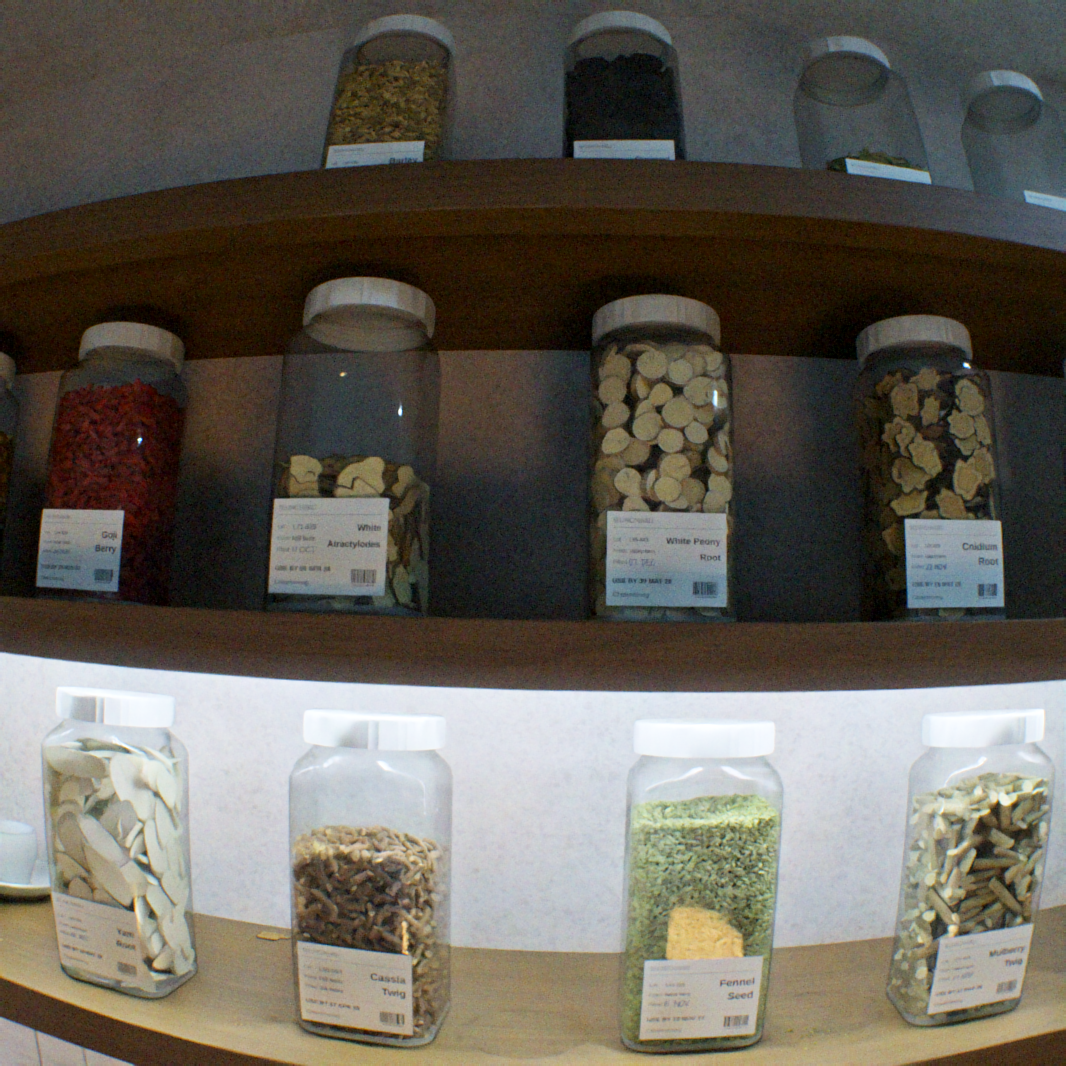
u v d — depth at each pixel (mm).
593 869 686
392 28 600
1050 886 649
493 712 713
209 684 730
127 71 859
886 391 543
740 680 432
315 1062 415
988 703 685
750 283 606
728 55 805
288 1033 454
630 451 526
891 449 532
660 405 530
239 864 703
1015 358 694
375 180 491
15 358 745
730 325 686
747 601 714
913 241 483
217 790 715
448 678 441
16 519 769
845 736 690
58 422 565
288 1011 493
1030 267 489
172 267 584
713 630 437
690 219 487
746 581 717
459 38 827
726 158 783
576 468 741
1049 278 532
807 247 544
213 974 541
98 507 552
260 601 740
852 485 724
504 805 699
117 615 457
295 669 446
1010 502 712
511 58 817
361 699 721
